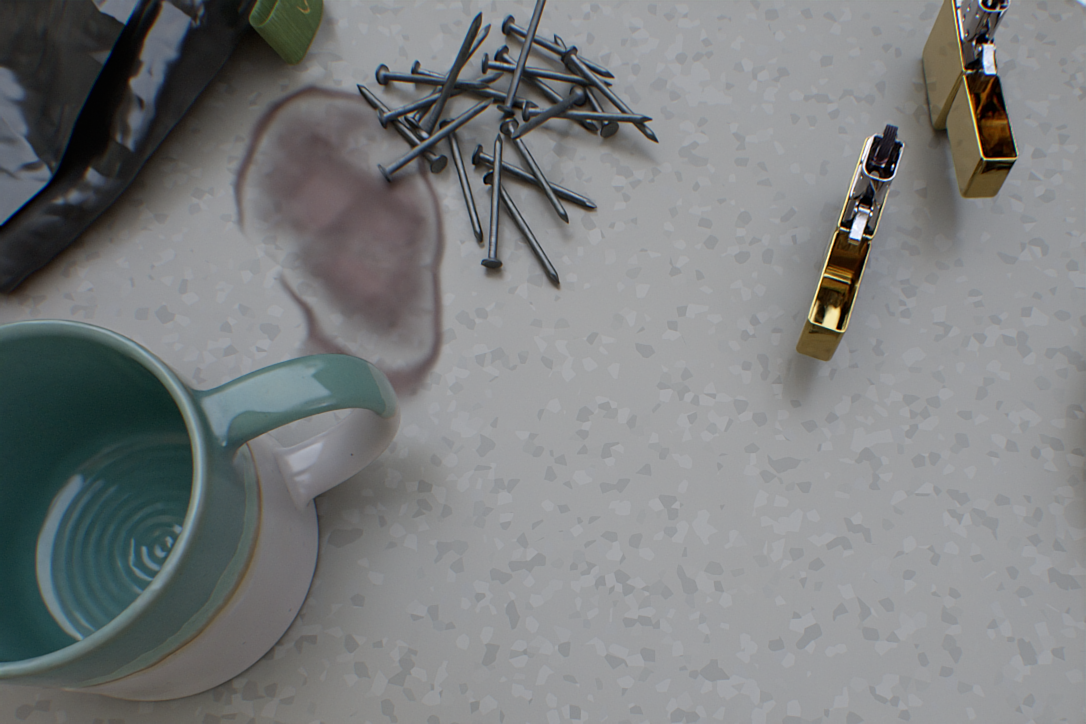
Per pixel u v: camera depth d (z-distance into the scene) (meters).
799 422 0.329
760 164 0.355
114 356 0.257
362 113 0.359
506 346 0.335
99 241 0.343
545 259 0.339
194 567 0.237
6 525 0.294
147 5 0.330
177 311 0.337
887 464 0.325
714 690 0.304
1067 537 0.319
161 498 0.312
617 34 0.370
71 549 0.307
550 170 0.354
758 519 0.319
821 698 0.304
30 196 0.332
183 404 0.240
